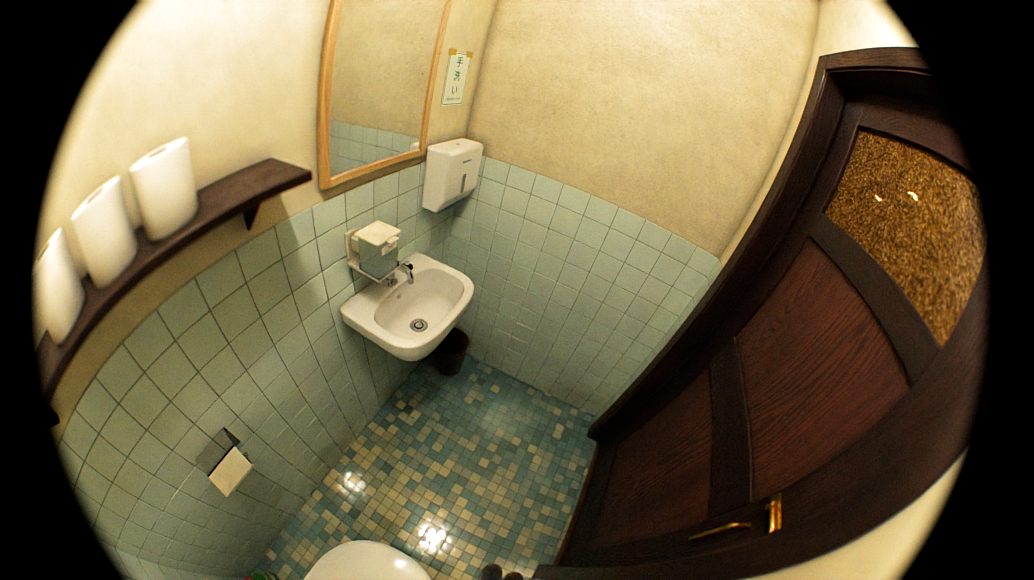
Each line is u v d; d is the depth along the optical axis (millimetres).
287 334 680
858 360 277
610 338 1373
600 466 1384
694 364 994
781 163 617
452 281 1115
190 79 169
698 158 808
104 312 104
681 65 651
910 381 128
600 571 596
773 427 458
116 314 174
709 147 769
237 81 262
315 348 819
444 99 846
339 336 923
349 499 1062
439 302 1160
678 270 1057
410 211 1014
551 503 1285
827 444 278
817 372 388
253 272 506
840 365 324
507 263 1375
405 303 1075
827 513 154
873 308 259
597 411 1710
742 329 775
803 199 561
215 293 417
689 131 771
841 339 342
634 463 1070
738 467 493
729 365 755
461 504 1199
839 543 99
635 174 938
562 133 959
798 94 489
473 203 1266
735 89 611
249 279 501
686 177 863
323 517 949
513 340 1646
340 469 1155
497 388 1745
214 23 134
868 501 95
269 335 616
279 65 320
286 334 678
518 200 1177
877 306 248
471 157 1021
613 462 1278
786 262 619
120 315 185
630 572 485
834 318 381
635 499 882
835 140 398
